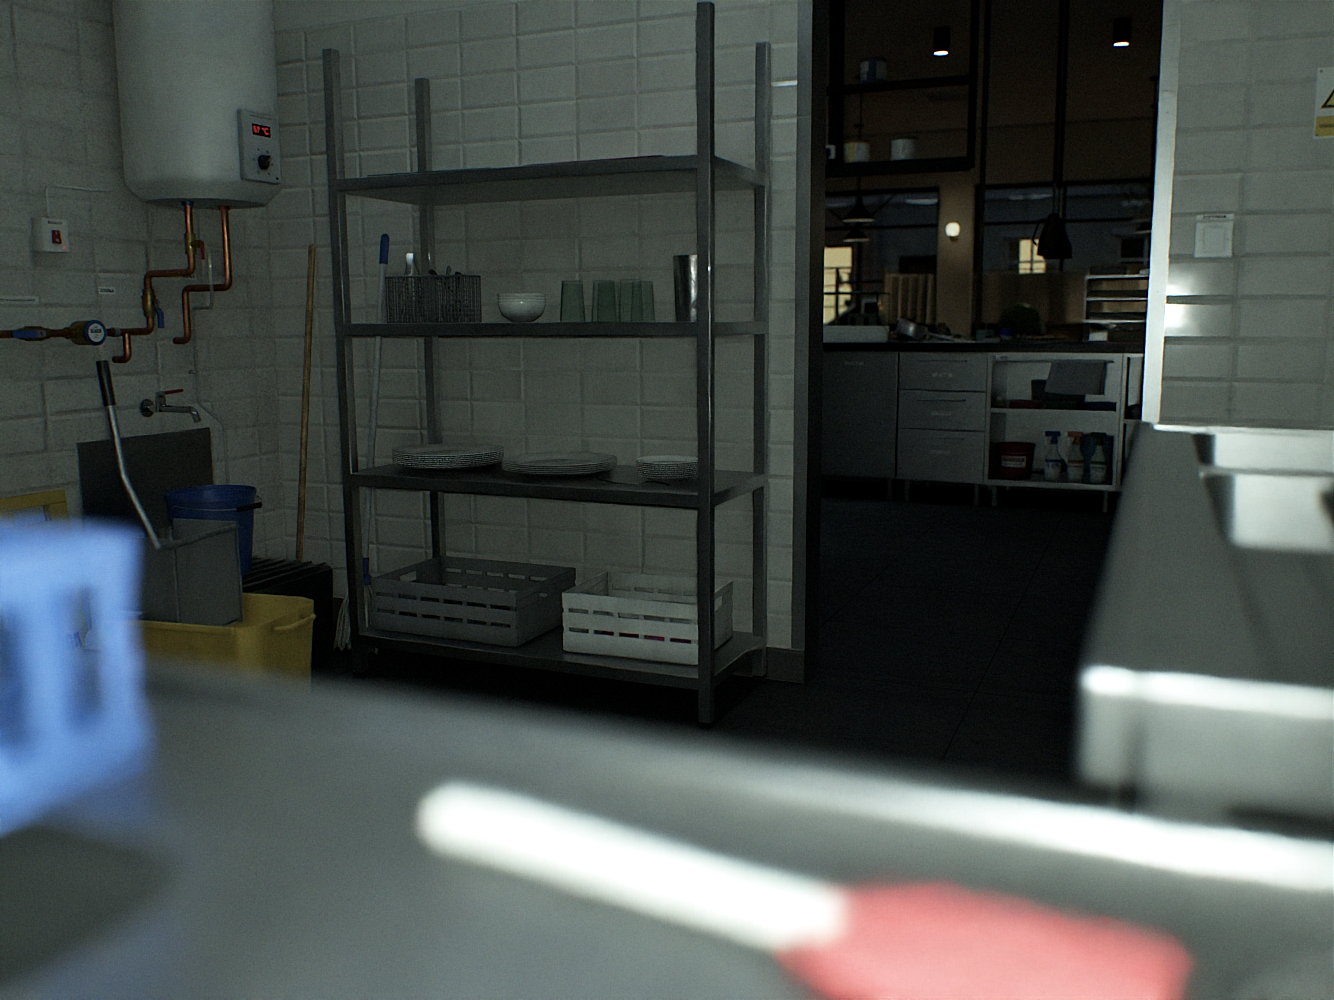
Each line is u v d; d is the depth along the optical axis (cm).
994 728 293.1
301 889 37.1
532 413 353.6
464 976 32.2
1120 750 56.3
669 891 35.2
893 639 375.3
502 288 351.4
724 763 44.6
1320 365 267.3
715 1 311.9
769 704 312.6
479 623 338.0
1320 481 131.6
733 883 34.5
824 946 31.7
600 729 48.3
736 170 287.3
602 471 327.8
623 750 46.1
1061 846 39.4
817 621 340.5
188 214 322.2
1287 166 264.0
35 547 43.3
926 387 639.6
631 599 304.9
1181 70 269.8
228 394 372.3
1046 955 31.0
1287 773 53.4
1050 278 1166.8
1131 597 71.4
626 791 44.9
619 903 36.2
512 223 346.7
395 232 363.9
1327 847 37.0
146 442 341.5
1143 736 55.8
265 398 388.0
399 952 33.4
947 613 407.9
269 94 321.7
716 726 295.9
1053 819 39.6
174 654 270.3
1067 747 279.7
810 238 311.7
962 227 1182.4
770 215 314.7
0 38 291.5
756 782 43.7
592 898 36.5
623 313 336.5
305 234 378.0
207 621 281.7
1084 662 348.8
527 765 47.5
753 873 38.1
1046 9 715.6
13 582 41.8
